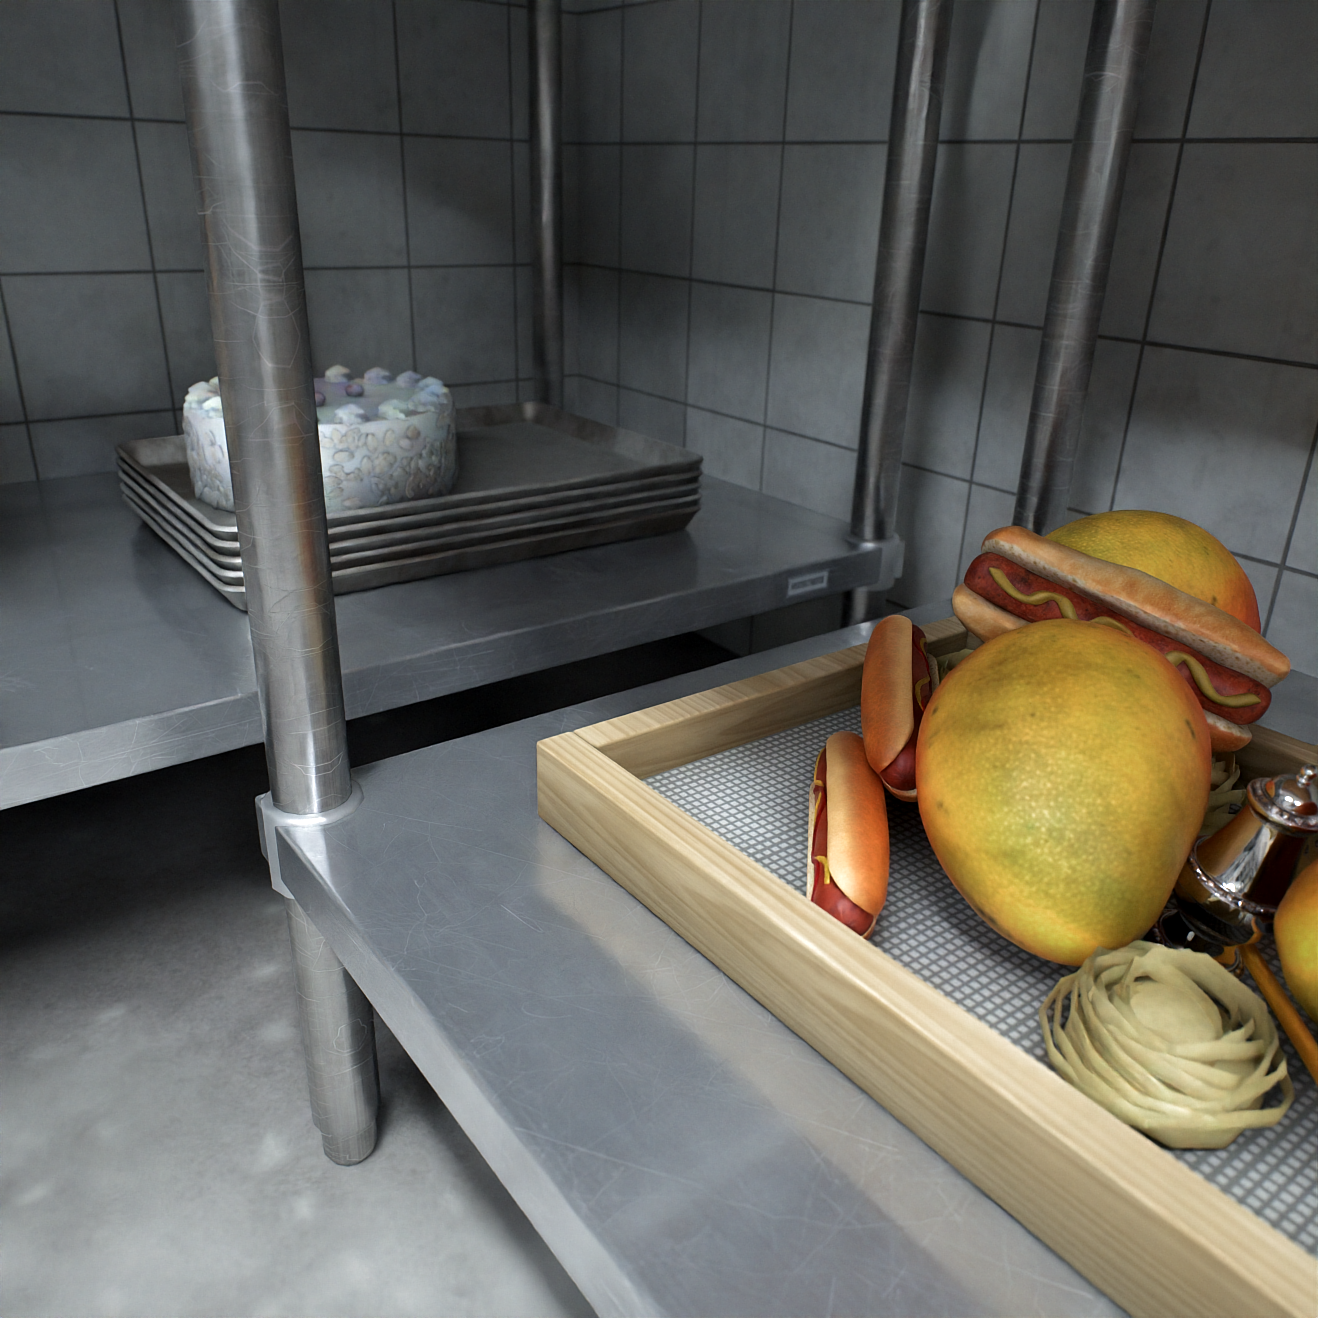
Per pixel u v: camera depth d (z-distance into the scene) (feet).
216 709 2.290
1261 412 2.765
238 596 2.690
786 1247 1.151
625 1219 1.176
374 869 1.750
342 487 2.918
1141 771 1.362
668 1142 1.272
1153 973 1.349
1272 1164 1.205
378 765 2.056
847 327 3.793
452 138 4.458
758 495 3.919
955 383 3.485
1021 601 1.693
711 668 2.514
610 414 5.042
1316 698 2.468
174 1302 1.941
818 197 3.771
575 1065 1.378
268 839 1.897
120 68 3.706
